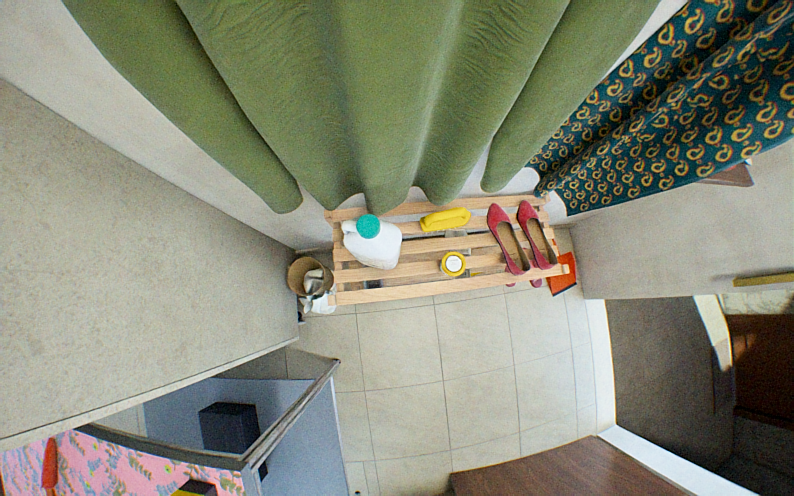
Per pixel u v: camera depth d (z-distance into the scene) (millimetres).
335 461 808
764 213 339
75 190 192
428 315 1209
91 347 197
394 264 571
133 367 260
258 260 776
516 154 375
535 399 1109
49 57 93
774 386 750
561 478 777
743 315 1099
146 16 96
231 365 535
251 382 873
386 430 1049
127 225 288
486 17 164
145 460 250
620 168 370
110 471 227
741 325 1135
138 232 312
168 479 247
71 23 83
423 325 1195
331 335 1160
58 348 150
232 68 165
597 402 1100
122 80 165
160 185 365
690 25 134
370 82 203
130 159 288
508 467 958
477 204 697
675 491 455
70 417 139
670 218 689
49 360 135
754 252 378
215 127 225
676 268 676
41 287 141
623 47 165
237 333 592
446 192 494
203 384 848
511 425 1070
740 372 1075
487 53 197
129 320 273
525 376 1142
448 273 589
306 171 365
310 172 373
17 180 112
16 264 113
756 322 1001
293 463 791
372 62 182
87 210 213
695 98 196
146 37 108
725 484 355
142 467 244
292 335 974
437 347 1170
